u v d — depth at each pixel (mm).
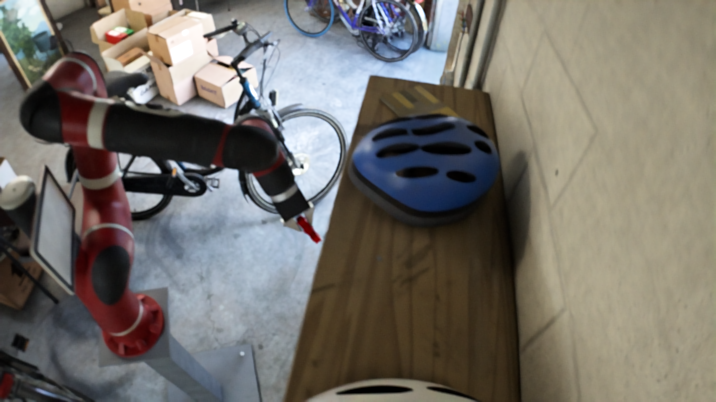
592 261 312
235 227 2348
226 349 1818
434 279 501
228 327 1911
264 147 674
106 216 806
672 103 220
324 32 4031
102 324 842
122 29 3096
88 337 1747
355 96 3382
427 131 547
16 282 1727
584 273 322
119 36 2991
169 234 2266
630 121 275
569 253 360
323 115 2184
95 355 1689
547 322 379
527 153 531
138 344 947
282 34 4172
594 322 288
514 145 598
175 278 2068
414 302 477
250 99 1863
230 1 4892
